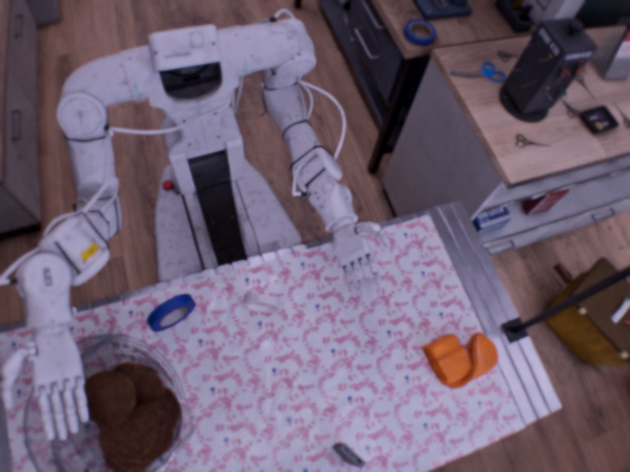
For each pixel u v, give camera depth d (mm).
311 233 2154
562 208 1922
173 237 1683
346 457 959
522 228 1861
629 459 1796
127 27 2655
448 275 1274
